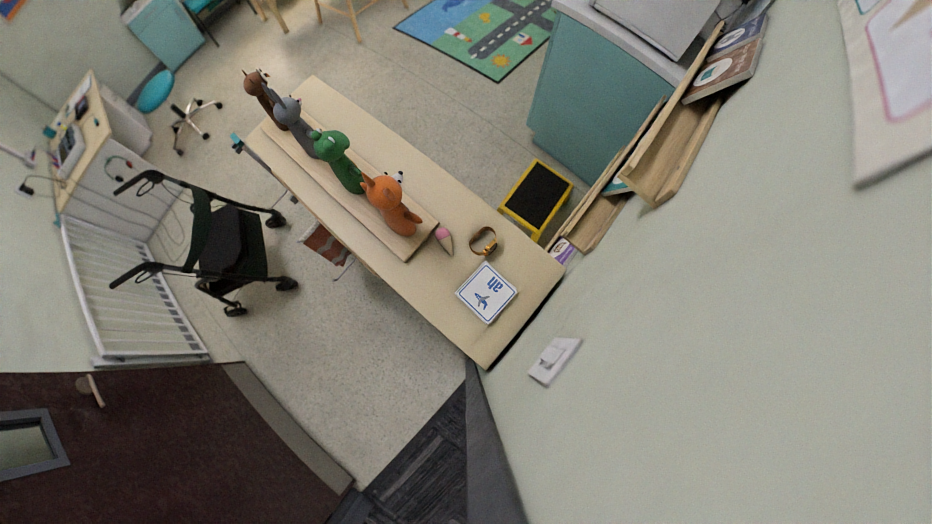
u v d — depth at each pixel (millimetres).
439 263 827
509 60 1920
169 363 1176
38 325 571
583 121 1359
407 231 786
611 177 838
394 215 688
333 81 1895
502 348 785
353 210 835
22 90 853
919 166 52
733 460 88
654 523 98
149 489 522
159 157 1810
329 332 1569
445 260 829
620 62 961
